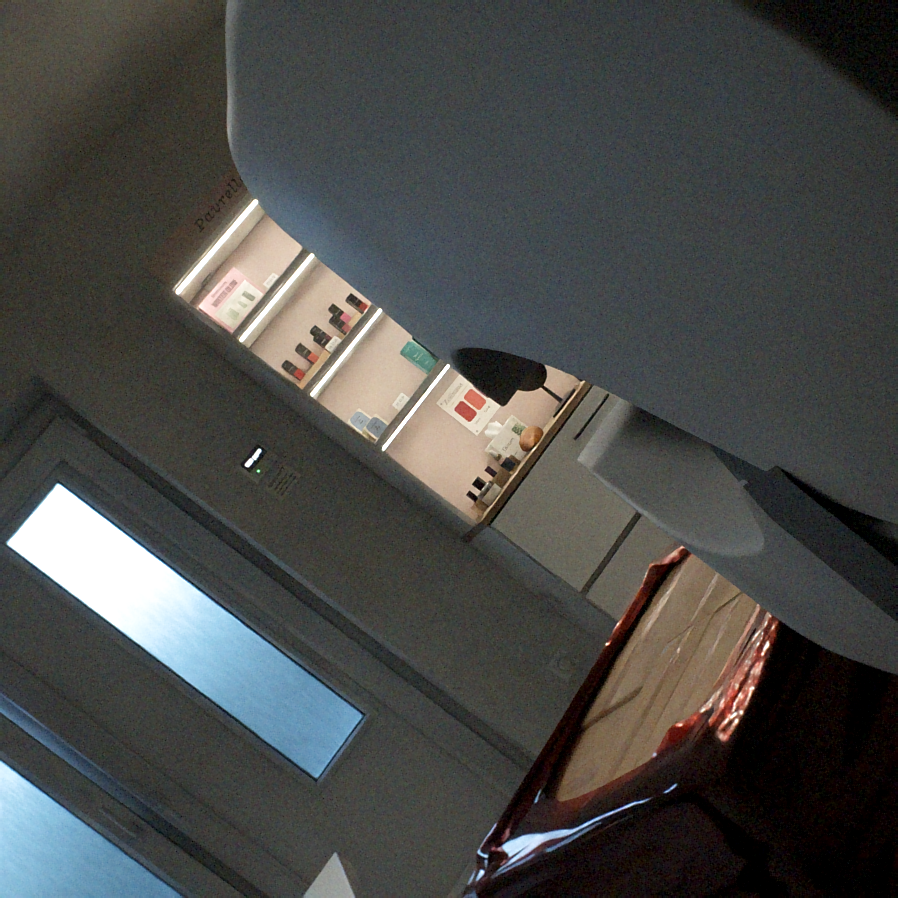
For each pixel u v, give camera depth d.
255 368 3.784
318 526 3.905
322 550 3.892
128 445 3.883
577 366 0.080
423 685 4.061
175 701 3.931
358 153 0.072
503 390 0.127
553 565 3.576
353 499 3.938
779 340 0.056
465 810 4.007
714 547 0.102
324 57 0.063
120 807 3.768
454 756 4.024
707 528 0.107
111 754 3.851
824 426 0.061
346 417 3.964
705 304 0.058
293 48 0.065
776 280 0.051
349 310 4.031
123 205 4.001
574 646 3.959
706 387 0.068
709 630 1.847
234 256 4.006
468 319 0.088
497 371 0.122
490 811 4.018
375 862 3.934
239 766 3.924
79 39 3.436
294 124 0.076
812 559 0.083
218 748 3.925
